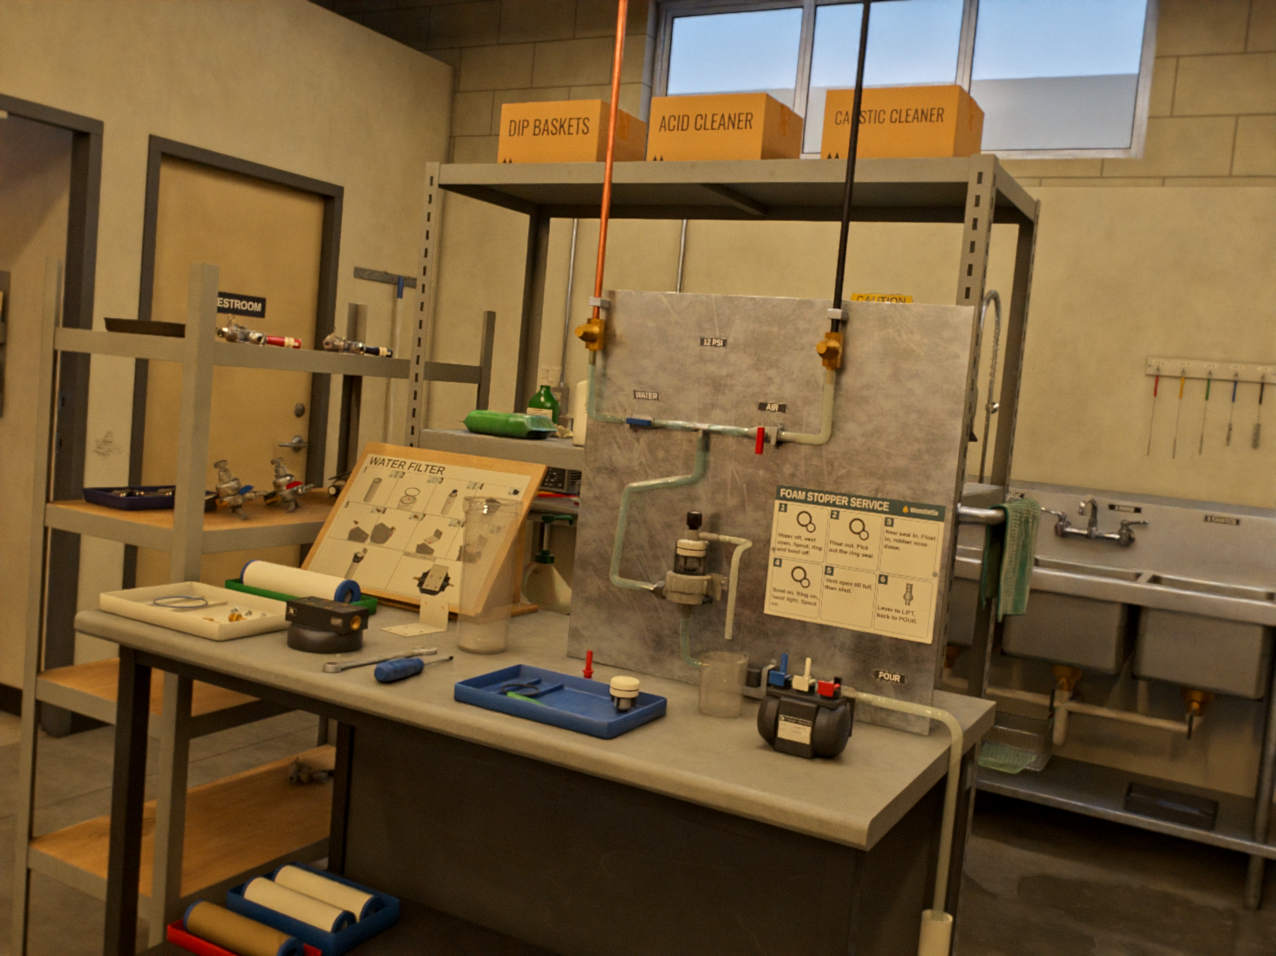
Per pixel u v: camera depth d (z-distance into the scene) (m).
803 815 1.360
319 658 1.824
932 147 2.093
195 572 2.205
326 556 2.380
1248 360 3.867
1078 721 4.146
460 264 5.405
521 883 2.339
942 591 1.677
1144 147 4.009
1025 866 3.599
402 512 2.373
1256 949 3.151
